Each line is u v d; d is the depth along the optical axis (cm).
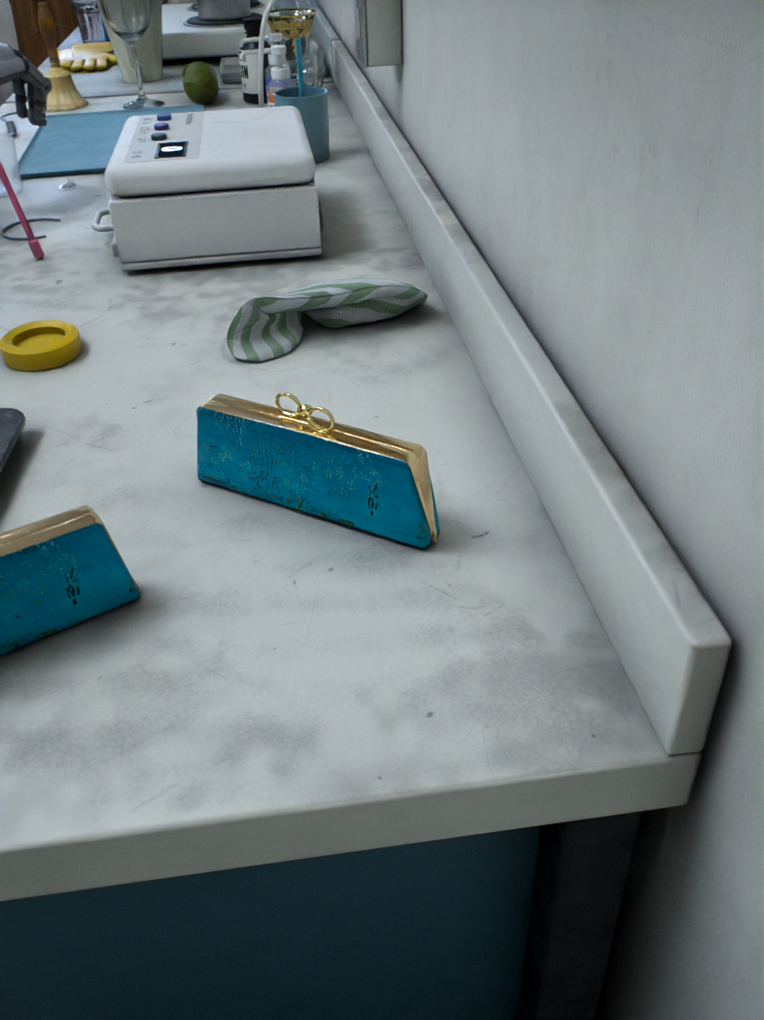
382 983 55.6
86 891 46.0
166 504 56.7
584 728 41.1
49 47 150.3
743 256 32.7
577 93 47.8
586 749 40.1
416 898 50.5
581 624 46.6
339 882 48.6
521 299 62.9
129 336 77.6
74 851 37.6
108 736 41.6
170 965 51.1
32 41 384.3
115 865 38.6
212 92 150.3
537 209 57.0
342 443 50.6
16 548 43.6
